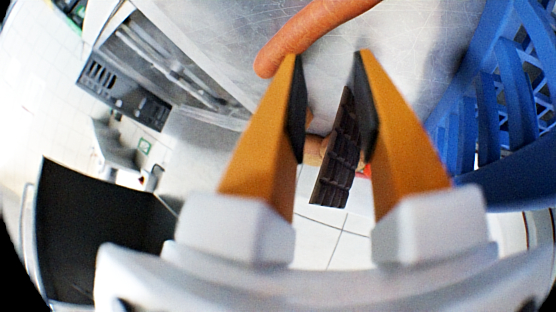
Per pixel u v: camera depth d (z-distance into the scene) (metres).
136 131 1.180
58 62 0.824
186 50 0.234
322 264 0.504
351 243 0.508
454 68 0.107
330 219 0.562
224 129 0.730
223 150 0.692
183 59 0.462
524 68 0.204
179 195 0.680
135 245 0.588
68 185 0.317
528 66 0.190
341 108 0.183
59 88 0.907
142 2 0.145
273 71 0.159
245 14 0.139
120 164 0.827
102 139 1.000
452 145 0.108
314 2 0.096
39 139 0.661
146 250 0.605
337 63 0.163
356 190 0.556
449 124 0.115
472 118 0.086
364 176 0.511
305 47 0.126
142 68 0.566
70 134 1.114
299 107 0.056
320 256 0.518
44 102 0.718
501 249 0.066
